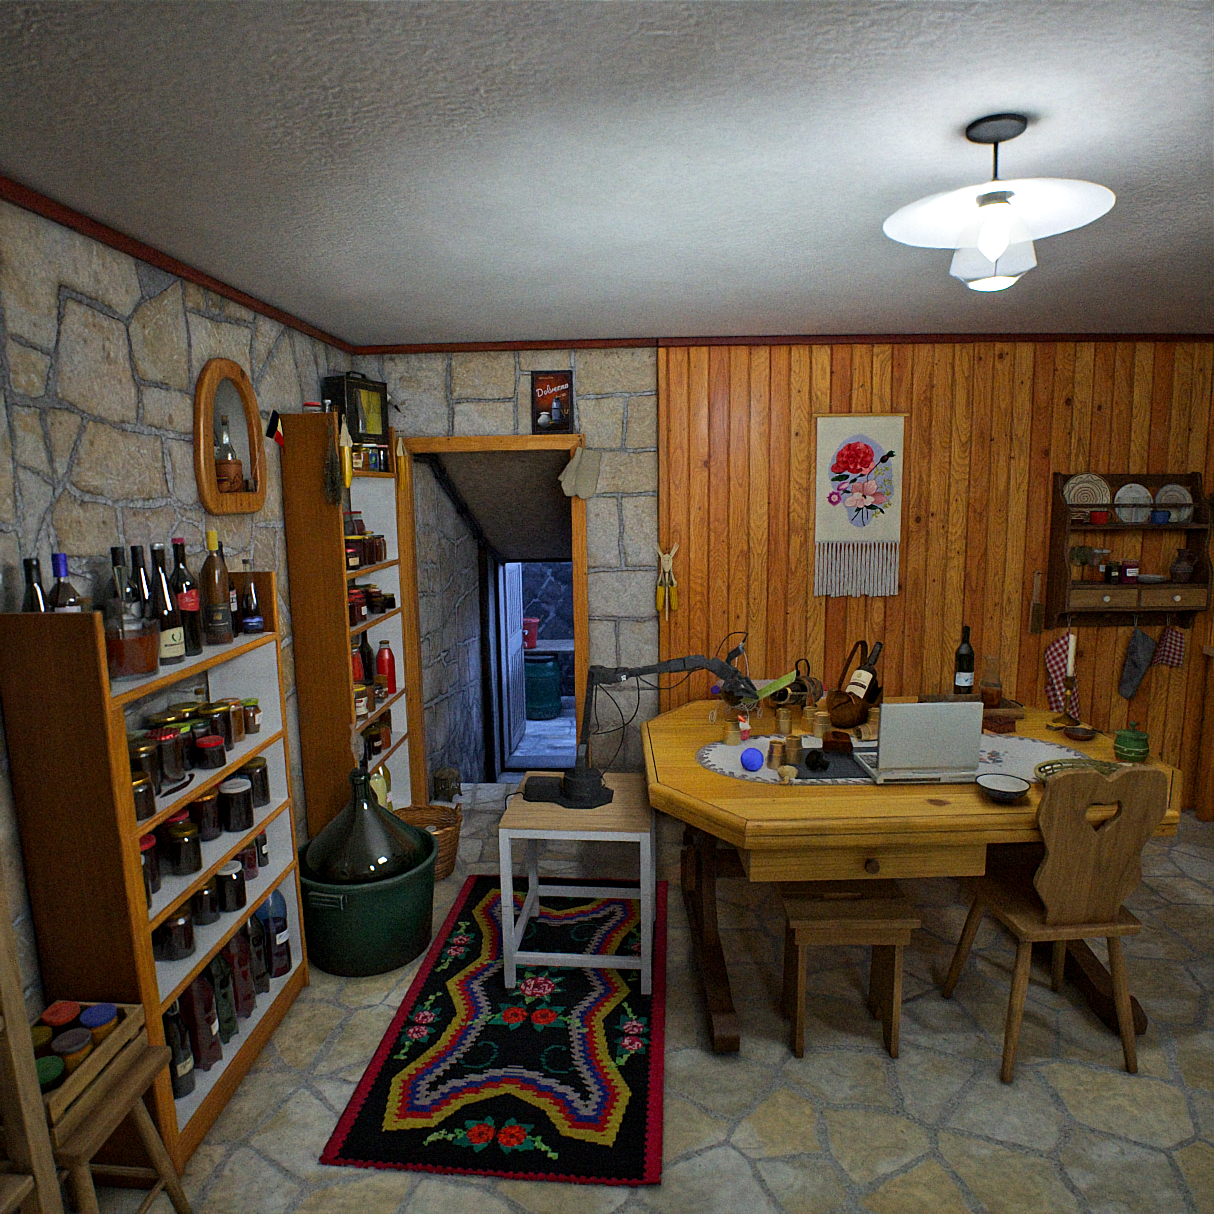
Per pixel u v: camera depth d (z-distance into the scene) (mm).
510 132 1499
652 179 1746
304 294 2705
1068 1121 1959
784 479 3719
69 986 1719
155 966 1935
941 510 3708
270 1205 1759
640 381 3707
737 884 3247
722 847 3588
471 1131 1975
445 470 4304
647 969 2480
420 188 1773
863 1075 2155
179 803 1877
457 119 1439
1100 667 3780
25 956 1684
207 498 2430
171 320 2271
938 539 3728
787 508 3742
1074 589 3556
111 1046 1547
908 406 3647
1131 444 3625
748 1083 2138
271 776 2483
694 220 2024
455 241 2166
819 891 2310
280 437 2727
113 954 1702
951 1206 1731
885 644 3810
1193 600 3534
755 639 3833
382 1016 2440
